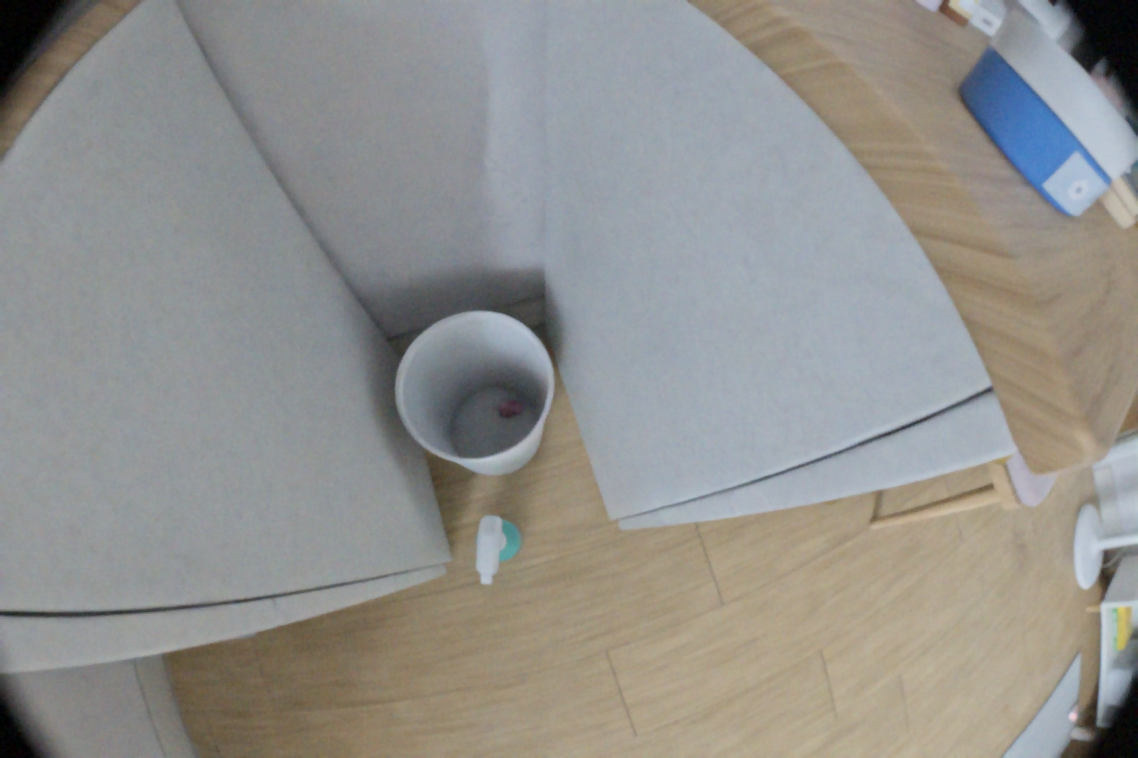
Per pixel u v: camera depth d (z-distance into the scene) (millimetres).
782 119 117
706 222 192
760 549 738
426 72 320
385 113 347
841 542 742
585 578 716
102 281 118
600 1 192
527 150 459
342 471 379
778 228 144
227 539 182
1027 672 590
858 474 138
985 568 710
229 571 174
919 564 722
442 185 469
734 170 156
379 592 370
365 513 404
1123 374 51
